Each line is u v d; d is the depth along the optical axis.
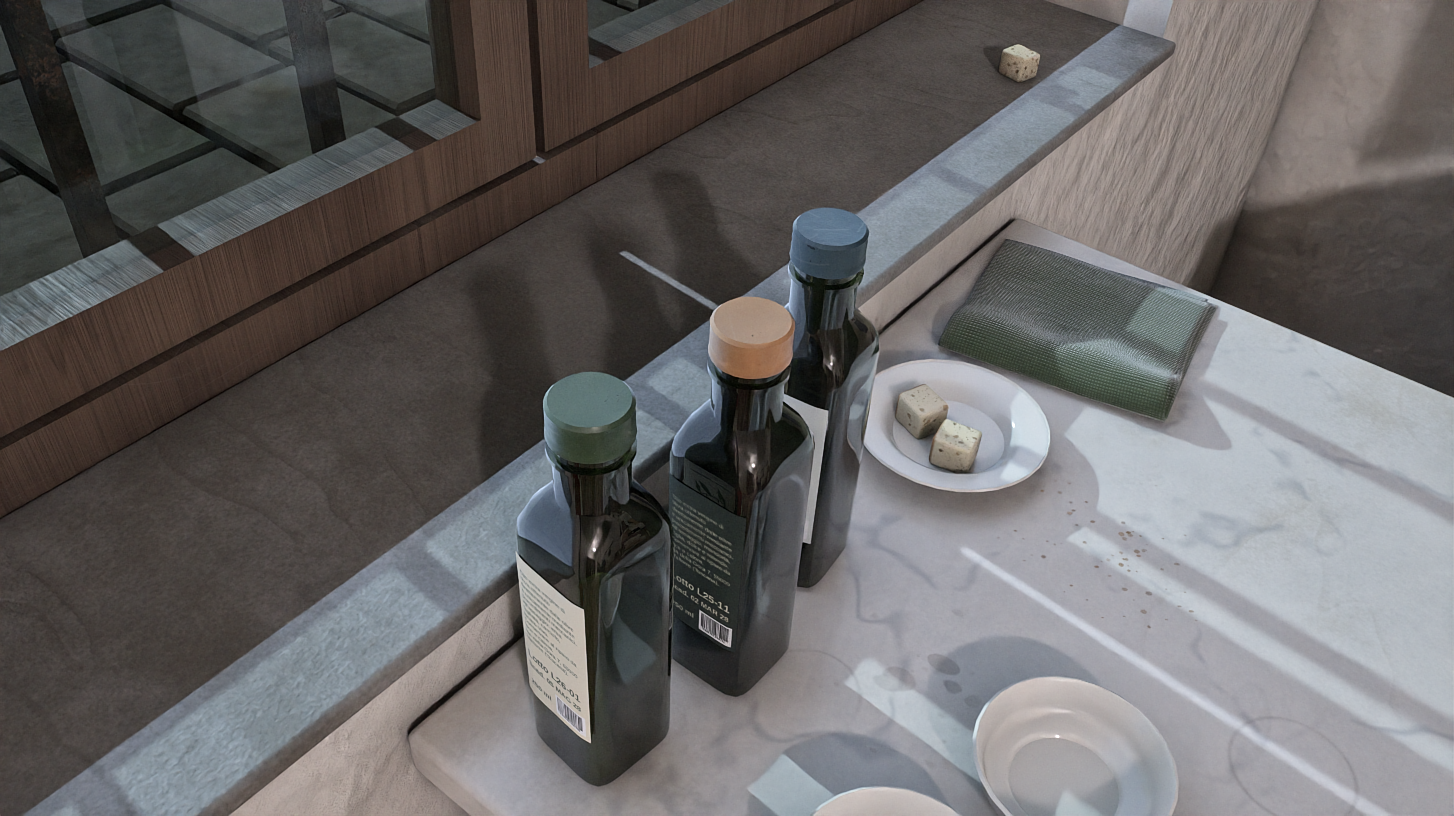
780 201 0.797
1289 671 0.600
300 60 0.719
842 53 0.972
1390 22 1.449
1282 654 0.608
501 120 0.717
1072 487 0.693
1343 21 1.482
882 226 0.779
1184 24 1.064
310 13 0.700
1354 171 1.565
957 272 0.853
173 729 0.478
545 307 0.699
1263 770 0.556
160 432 0.607
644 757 0.549
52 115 0.605
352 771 0.542
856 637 0.605
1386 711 0.583
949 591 0.631
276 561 0.546
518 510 0.577
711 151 0.843
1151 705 0.581
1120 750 0.550
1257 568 0.651
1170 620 0.622
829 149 0.852
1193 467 0.710
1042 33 1.019
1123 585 0.639
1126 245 1.248
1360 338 1.674
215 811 0.455
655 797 0.534
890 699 0.578
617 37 0.796
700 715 0.567
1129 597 0.632
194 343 0.609
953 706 0.577
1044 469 0.704
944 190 0.817
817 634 0.606
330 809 0.542
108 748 0.470
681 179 0.813
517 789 0.534
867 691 0.581
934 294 0.832
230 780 0.462
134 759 0.467
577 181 0.794
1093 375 0.750
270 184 0.642
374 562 0.548
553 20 0.715
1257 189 1.660
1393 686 0.595
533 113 0.737
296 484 0.583
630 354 0.669
